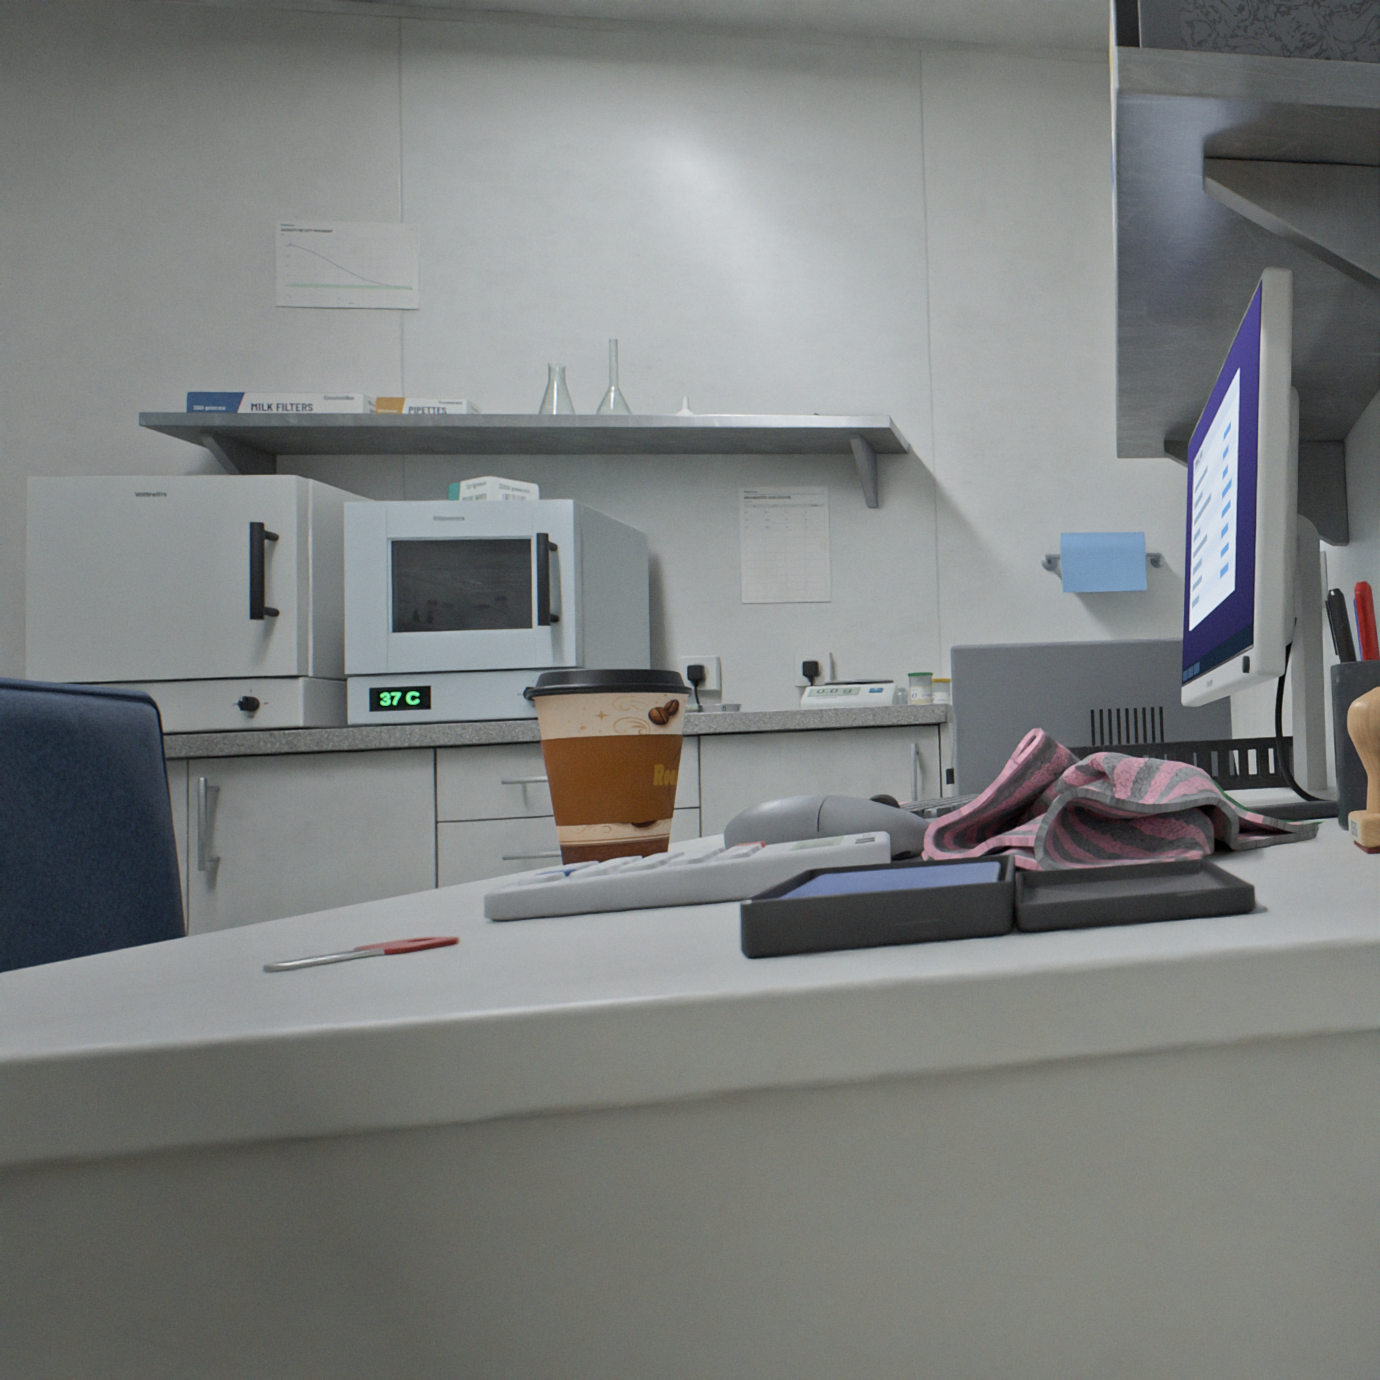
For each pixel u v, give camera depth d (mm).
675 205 3074
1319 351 1267
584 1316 287
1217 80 765
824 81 3169
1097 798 539
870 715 2461
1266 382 866
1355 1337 323
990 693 1710
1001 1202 307
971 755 1700
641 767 717
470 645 2490
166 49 2866
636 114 3069
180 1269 271
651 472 3022
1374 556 1486
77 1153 261
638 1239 290
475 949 388
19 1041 272
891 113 3198
